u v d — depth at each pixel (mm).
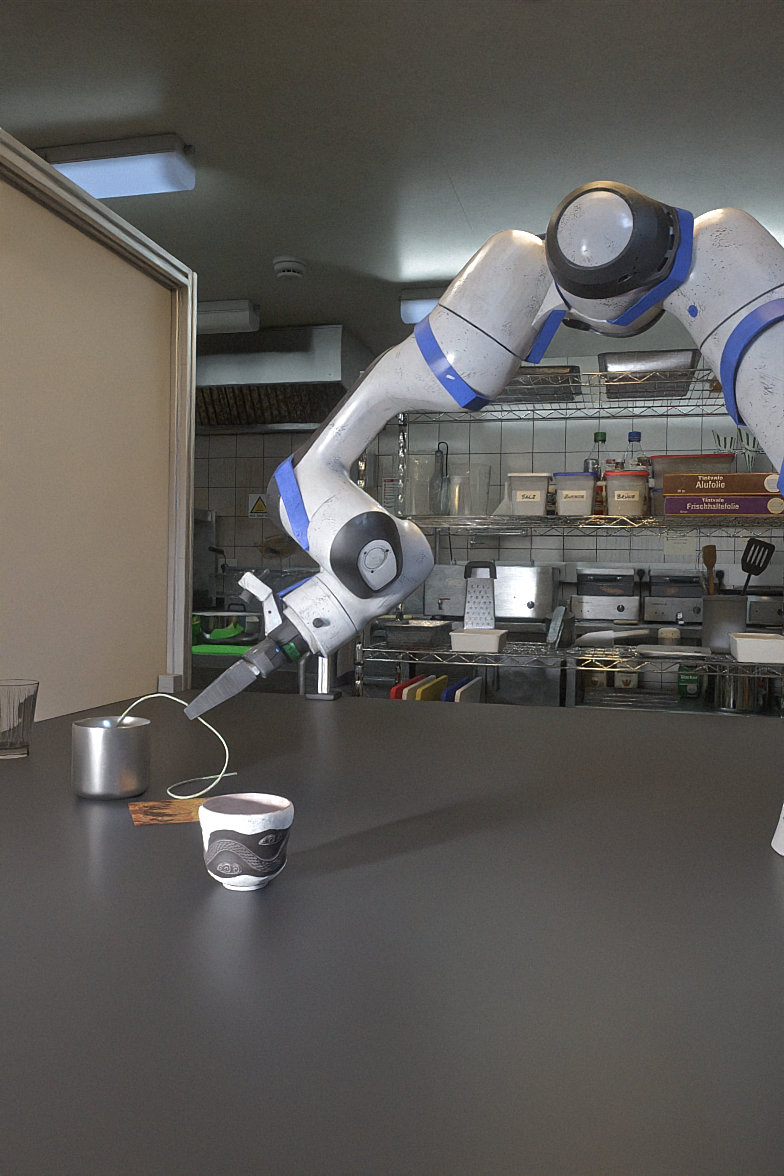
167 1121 414
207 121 2253
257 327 3776
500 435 4646
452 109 2175
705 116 2187
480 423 4670
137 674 1823
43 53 1969
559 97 2112
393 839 866
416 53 1945
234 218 2863
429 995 544
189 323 1926
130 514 1784
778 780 1156
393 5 1783
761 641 2277
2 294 1398
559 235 841
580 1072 462
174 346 1928
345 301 3708
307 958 594
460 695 2477
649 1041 494
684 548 4429
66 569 1577
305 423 4784
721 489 2311
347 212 2801
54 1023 503
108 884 728
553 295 928
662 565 4414
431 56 1955
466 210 2770
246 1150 395
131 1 1785
